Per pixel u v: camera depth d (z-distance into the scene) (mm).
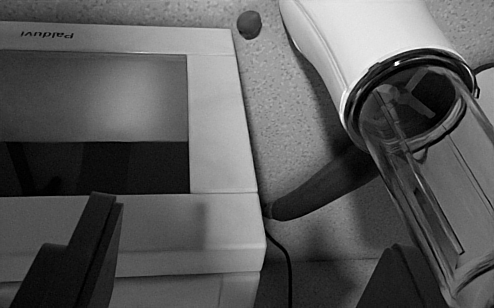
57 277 80
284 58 505
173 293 296
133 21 457
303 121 571
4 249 256
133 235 271
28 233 265
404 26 313
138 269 277
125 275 279
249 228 283
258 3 458
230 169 317
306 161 621
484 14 495
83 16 448
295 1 402
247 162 324
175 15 457
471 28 505
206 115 356
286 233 728
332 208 697
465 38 513
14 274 266
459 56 307
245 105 544
